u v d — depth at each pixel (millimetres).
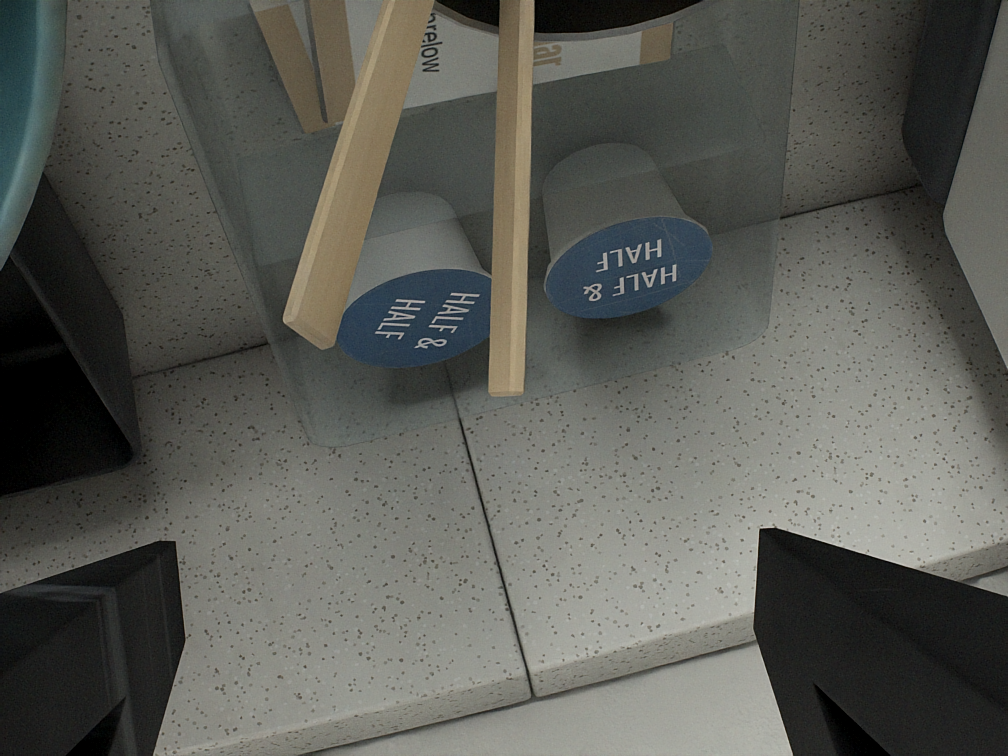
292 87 305
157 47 303
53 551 375
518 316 187
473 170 361
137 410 392
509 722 370
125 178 334
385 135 169
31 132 140
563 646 353
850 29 348
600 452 376
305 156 343
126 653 127
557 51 310
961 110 335
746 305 393
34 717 106
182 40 304
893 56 359
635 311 370
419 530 370
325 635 359
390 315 348
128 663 128
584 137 360
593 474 374
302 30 292
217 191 345
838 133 380
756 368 384
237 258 367
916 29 352
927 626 108
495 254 192
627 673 367
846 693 119
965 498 362
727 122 367
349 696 351
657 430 378
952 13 321
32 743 106
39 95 136
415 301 345
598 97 349
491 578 363
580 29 202
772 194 396
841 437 373
